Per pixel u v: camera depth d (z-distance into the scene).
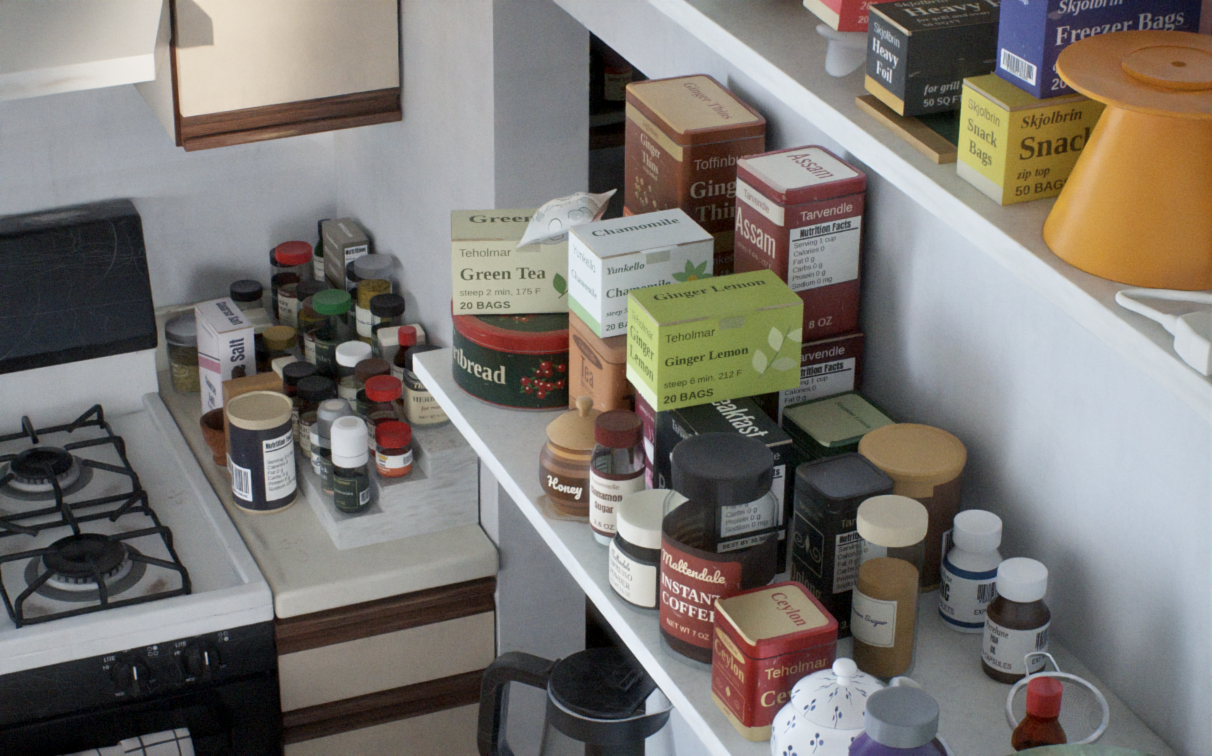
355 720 3.288
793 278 2.098
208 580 3.186
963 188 1.387
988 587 1.941
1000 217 1.352
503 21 2.927
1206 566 1.746
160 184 3.565
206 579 3.188
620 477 2.032
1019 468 1.968
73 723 3.096
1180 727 1.811
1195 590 1.764
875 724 1.638
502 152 3.001
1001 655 1.887
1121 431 1.820
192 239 3.621
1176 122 1.262
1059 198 1.325
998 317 1.958
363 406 3.299
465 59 3.035
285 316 3.577
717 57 2.361
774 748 1.775
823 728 1.736
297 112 3.250
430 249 3.296
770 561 1.893
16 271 3.437
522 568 3.273
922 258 2.057
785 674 1.813
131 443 3.504
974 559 1.937
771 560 1.894
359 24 3.217
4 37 2.965
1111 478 1.844
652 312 2.007
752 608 1.836
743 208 2.124
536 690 3.368
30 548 3.251
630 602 1.982
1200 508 1.741
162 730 3.151
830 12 1.527
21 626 3.079
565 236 2.233
